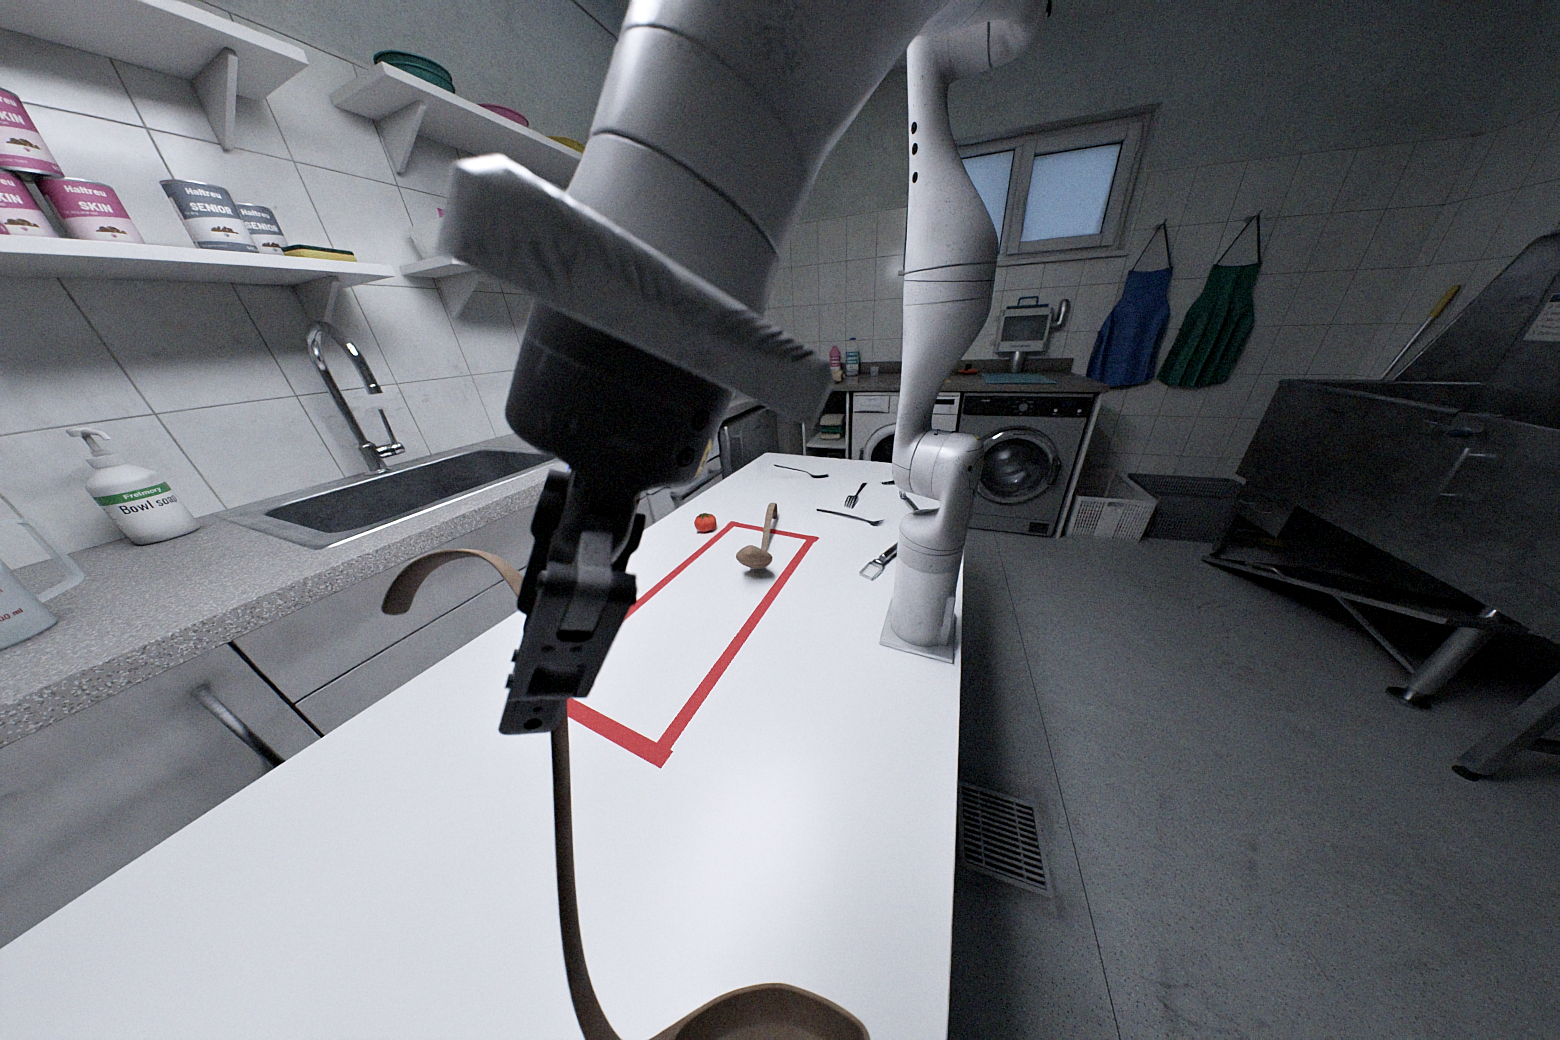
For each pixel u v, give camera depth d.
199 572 0.522
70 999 0.265
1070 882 0.819
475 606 0.744
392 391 1.000
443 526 0.647
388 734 0.480
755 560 0.721
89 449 0.613
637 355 0.110
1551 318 1.191
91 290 0.597
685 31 0.090
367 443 0.902
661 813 0.388
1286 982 0.659
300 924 0.313
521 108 1.215
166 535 0.626
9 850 0.332
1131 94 1.723
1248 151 1.671
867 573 0.759
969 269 0.345
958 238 0.335
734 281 0.115
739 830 0.371
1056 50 1.744
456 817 0.390
